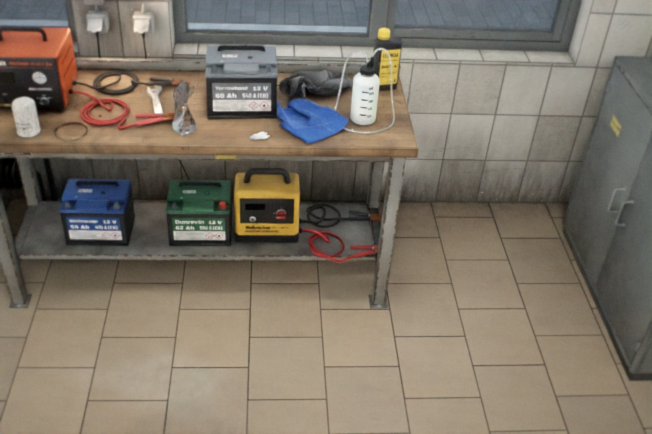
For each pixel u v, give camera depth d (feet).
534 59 10.679
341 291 10.430
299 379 9.227
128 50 10.201
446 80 10.733
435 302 10.355
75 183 9.769
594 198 10.434
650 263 8.874
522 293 10.573
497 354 9.689
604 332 10.074
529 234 11.573
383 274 9.876
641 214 9.102
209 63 8.519
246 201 9.554
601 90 10.959
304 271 10.698
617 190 9.741
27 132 8.270
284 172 9.561
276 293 10.337
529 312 10.295
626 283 9.471
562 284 10.754
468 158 11.593
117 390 8.959
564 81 10.836
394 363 9.494
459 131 11.278
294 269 10.720
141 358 9.350
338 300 10.294
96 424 8.580
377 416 8.865
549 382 9.377
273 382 9.172
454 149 11.476
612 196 9.596
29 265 10.508
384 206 9.273
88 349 9.414
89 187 9.719
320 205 10.641
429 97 10.892
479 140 11.397
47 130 8.428
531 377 9.425
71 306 9.956
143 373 9.173
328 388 9.143
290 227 9.862
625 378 9.480
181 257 9.761
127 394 8.922
